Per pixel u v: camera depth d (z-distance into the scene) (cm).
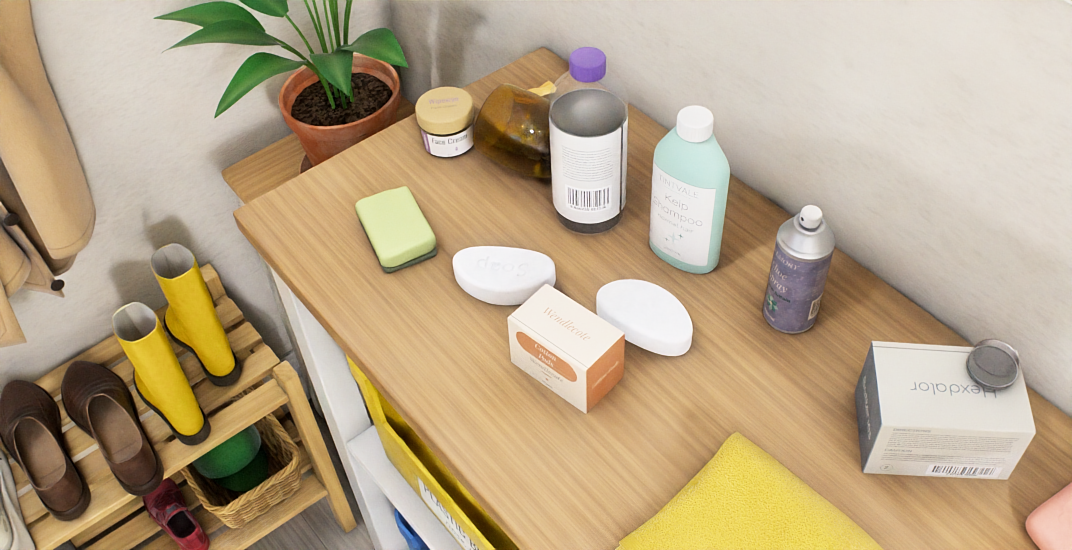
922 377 74.6
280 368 135.4
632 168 102.3
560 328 81.2
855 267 91.7
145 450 123.8
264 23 134.4
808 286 82.2
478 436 81.8
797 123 89.8
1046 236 72.9
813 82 85.4
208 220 148.0
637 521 75.8
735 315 88.7
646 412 82.4
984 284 80.8
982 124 72.7
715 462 75.0
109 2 117.6
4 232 109.9
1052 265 73.8
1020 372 74.3
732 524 73.3
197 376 139.3
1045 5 63.1
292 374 134.7
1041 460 76.7
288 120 123.3
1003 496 74.9
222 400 136.8
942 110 75.3
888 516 74.6
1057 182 69.6
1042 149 69.3
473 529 105.2
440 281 93.4
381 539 148.6
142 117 130.3
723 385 83.8
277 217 100.4
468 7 127.9
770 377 84.0
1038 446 77.6
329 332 92.4
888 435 73.0
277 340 173.3
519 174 102.6
